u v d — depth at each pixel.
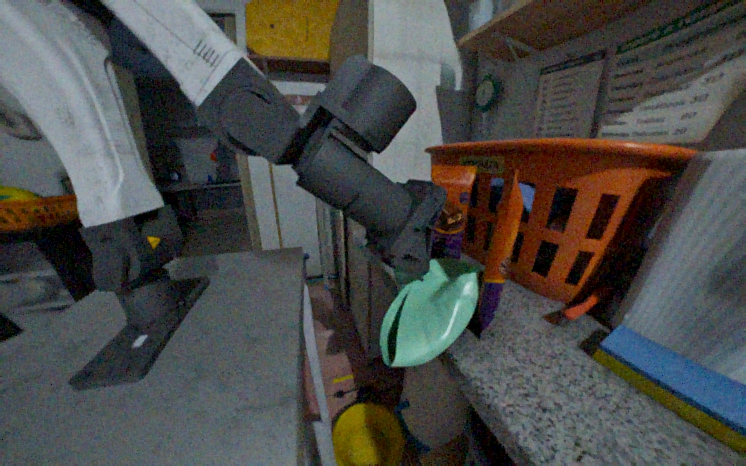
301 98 1.404
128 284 0.189
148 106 3.466
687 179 0.161
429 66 0.670
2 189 0.797
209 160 3.664
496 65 0.642
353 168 0.176
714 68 0.263
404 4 0.571
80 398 0.144
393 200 0.199
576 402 0.159
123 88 1.272
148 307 0.211
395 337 0.265
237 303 0.290
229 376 0.184
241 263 0.409
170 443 0.124
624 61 0.339
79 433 0.124
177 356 0.198
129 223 0.171
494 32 0.445
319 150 0.161
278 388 0.177
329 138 0.167
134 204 0.180
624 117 0.359
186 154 3.495
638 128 0.341
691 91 0.279
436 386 0.563
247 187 1.500
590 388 0.169
